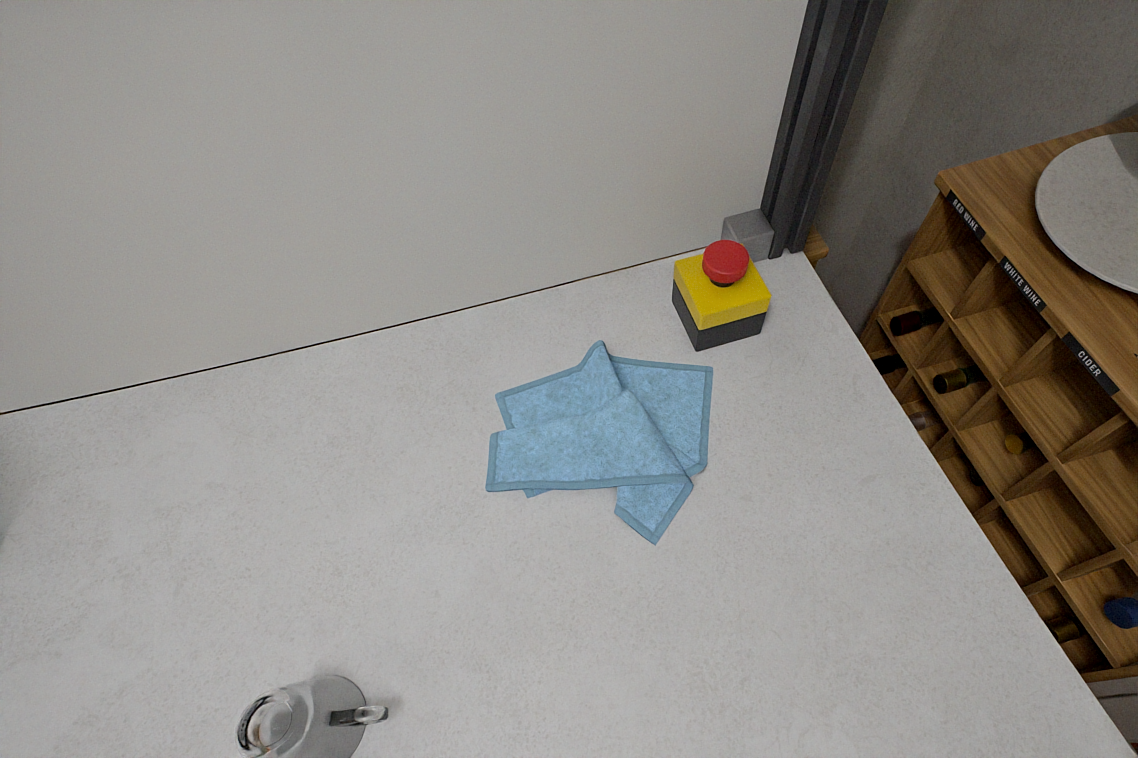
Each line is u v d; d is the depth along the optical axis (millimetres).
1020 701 425
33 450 518
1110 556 710
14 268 435
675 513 486
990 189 753
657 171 524
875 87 1145
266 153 414
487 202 496
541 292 597
